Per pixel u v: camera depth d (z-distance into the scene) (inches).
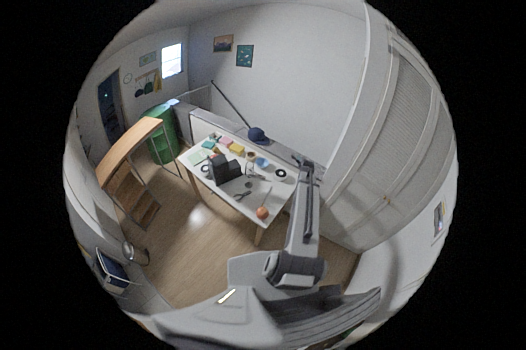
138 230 51.08
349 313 5.11
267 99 88.20
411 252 15.32
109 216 38.92
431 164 13.77
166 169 80.08
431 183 14.74
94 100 28.51
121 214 52.87
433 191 14.30
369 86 20.54
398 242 27.23
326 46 45.16
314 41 46.55
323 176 44.64
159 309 22.76
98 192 36.01
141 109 90.95
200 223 62.47
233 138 59.88
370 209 36.90
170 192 71.04
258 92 88.43
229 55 78.92
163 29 45.50
